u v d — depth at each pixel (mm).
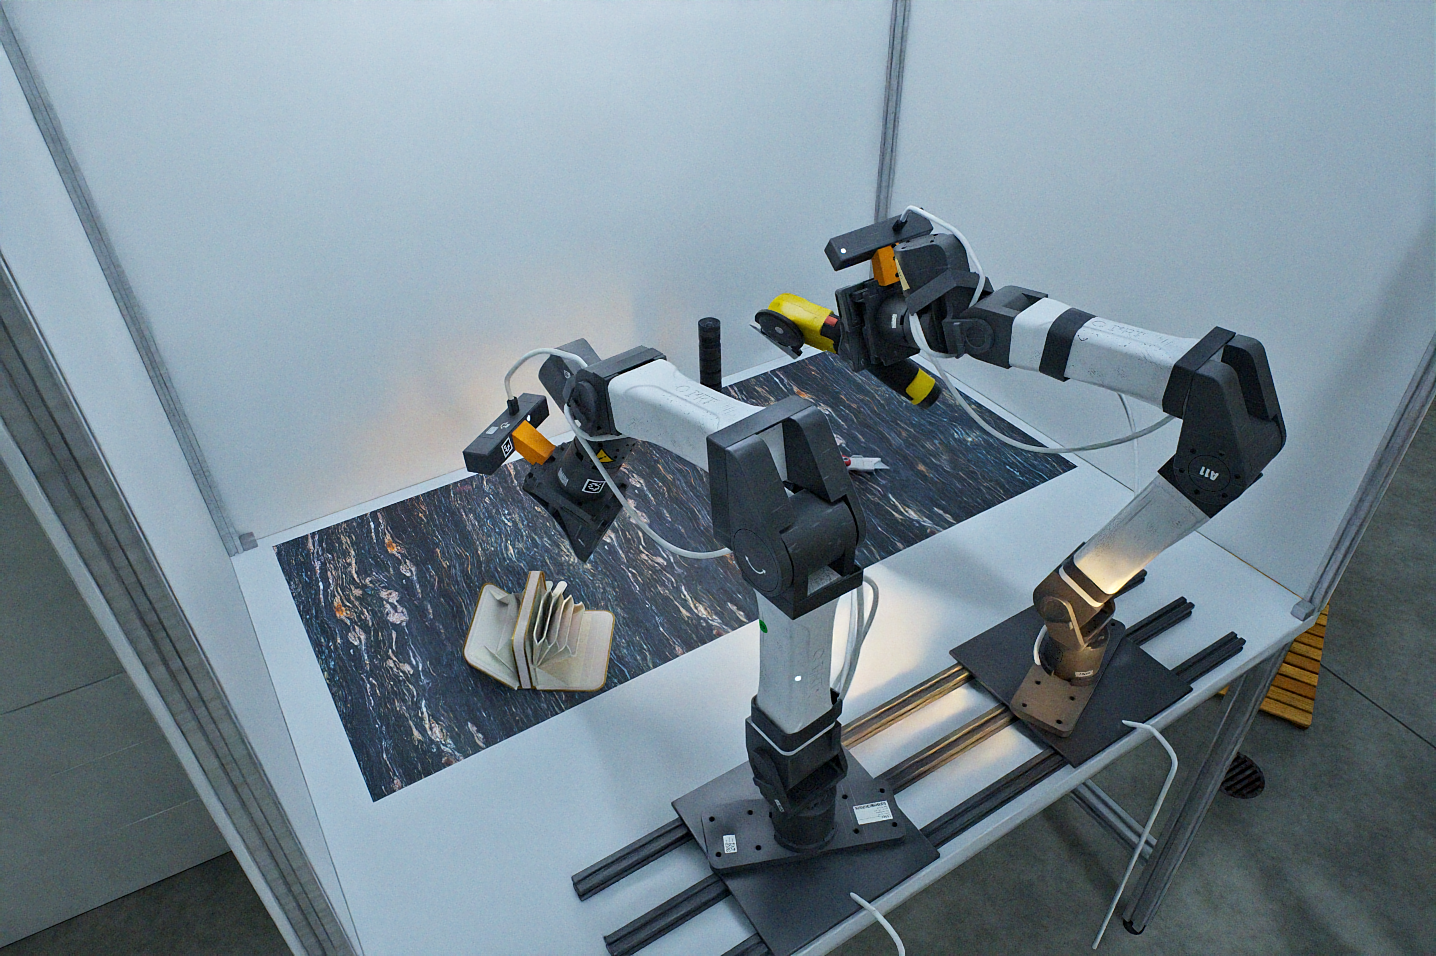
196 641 409
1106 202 1315
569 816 1033
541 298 1442
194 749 422
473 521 1420
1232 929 1749
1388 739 2064
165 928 1788
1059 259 1418
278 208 1182
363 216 1241
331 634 1248
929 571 1319
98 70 1017
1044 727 1078
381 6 1127
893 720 1114
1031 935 1747
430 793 1059
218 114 1096
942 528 1388
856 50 1512
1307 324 1137
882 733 1110
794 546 731
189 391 1239
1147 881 1657
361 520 1427
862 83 1551
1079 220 1364
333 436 1378
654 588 1303
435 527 1411
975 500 1436
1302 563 1249
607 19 1277
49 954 1754
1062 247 1406
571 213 1396
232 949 1754
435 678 1186
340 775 1079
